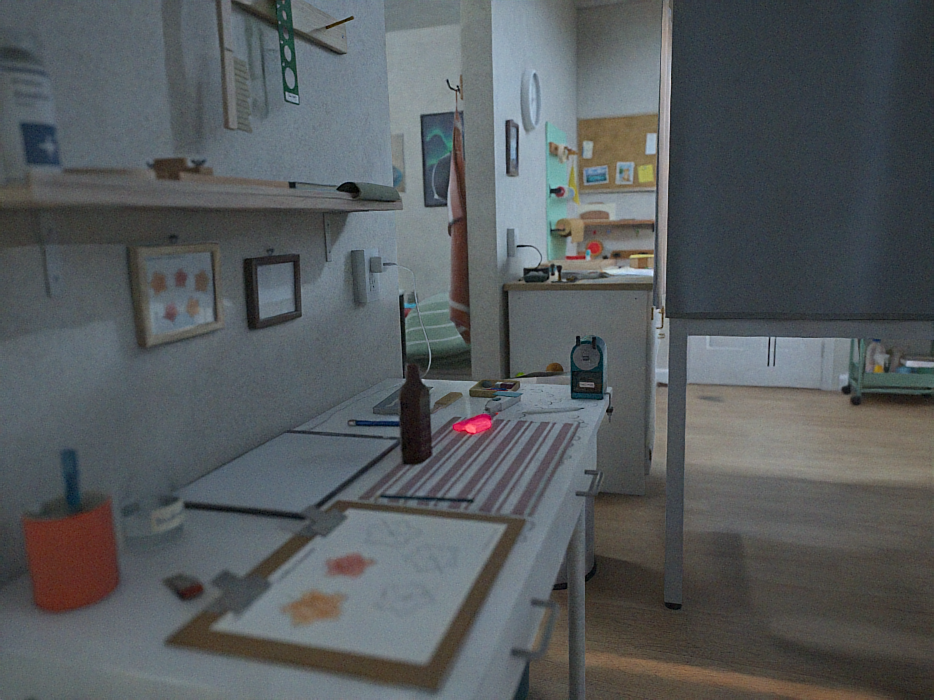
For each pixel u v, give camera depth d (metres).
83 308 0.873
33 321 0.809
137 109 0.951
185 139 1.040
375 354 1.684
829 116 1.631
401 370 1.841
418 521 0.870
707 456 3.237
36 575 0.696
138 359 0.961
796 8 1.613
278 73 1.267
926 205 1.607
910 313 1.678
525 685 1.630
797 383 4.410
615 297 2.694
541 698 1.646
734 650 1.807
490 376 2.832
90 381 0.886
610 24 4.352
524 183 3.147
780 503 2.697
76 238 0.862
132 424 0.954
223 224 1.127
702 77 1.693
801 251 1.698
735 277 1.757
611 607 2.015
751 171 1.702
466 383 1.623
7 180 0.717
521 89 3.024
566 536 1.057
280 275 1.264
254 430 1.220
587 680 1.705
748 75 1.667
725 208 1.735
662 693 1.653
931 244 1.615
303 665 0.597
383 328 1.725
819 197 1.666
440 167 3.128
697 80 1.696
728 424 3.715
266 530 0.872
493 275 2.750
